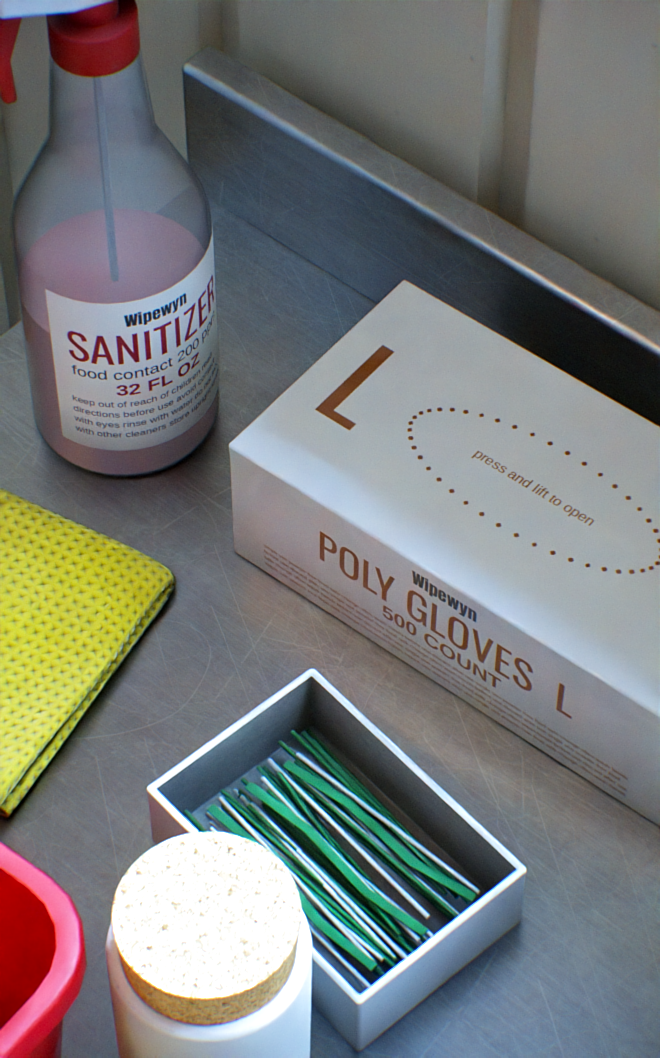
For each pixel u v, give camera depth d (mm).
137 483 1233
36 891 961
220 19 1341
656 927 1087
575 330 1206
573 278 1202
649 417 1208
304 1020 983
